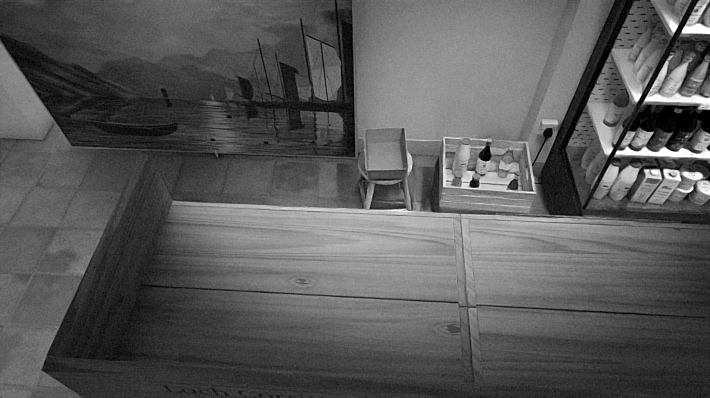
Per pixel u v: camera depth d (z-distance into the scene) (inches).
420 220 32.08
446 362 26.27
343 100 111.54
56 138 134.18
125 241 27.35
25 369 94.72
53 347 22.28
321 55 102.33
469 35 99.76
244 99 113.35
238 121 119.04
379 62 106.45
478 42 100.89
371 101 115.25
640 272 29.43
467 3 94.35
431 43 101.84
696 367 25.87
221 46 102.27
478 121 117.88
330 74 106.03
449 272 29.65
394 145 105.78
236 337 27.34
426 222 31.97
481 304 28.32
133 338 27.41
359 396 21.47
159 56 105.38
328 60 103.20
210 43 101.88
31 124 129.50
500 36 99.46
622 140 81.39
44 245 112.46
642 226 31.52
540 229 31.48
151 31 100.56
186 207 33.09
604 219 31.96
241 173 125.08
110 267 25.93
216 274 29.85
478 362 26.24
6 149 131.99
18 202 120.44
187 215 32.67
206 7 95.39
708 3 69.55
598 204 97.46
